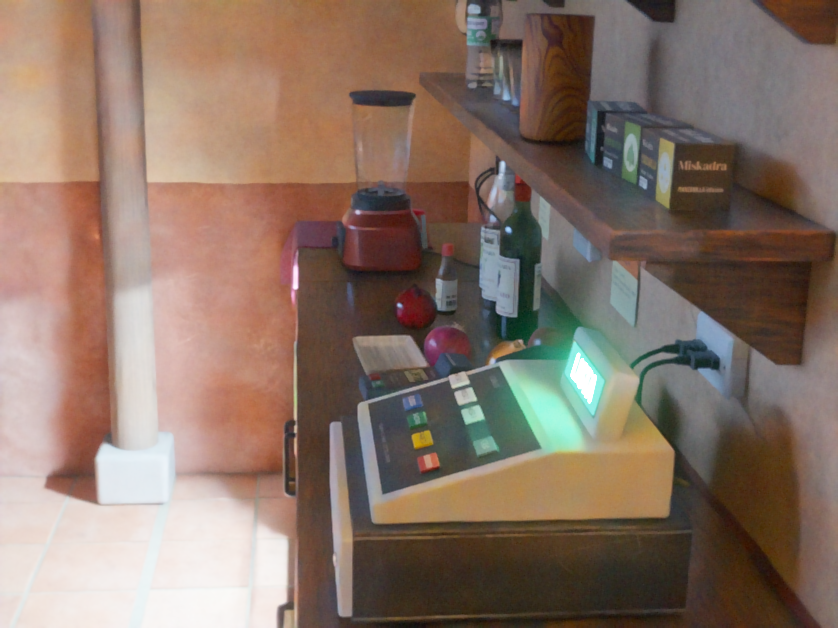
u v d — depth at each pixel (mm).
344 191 3688
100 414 3804
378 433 1377
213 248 3697
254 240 3703
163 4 3495
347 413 1823
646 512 1235
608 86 2043
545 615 1239
